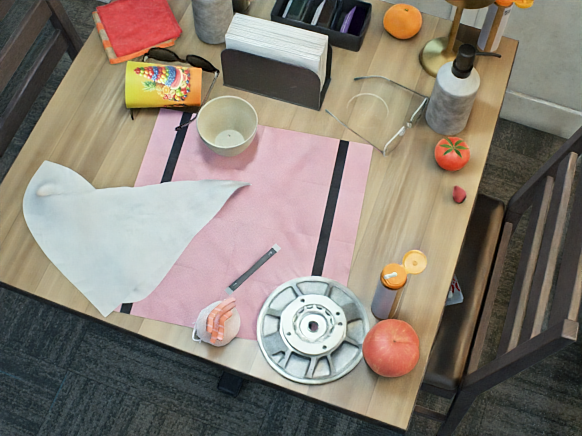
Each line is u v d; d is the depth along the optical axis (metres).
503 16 1.321
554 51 1.952
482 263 1.542
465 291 1.516
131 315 1.201
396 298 1.112
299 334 1.175
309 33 1.282
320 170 1.311
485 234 1.570
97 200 1.274
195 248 1.249
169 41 1.421
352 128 1.349
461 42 1.412
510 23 1.925
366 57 1.416
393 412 1.135
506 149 2.204
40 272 1.232
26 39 1.489
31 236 1.260
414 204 1.285
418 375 1.160
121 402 1.891
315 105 1.353
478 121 1.356
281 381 1.156
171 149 1.330
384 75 1.398
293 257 1.243
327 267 1.235
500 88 1.387
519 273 1.380
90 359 1.938
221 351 1.176
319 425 1.867
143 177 1.306
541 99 2.130
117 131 1.347
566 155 1.366
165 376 1.920
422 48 1.411
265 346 1.170
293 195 1.291
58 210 1.252
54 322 1.980
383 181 1.304
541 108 2.146
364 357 1.133
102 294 1.213
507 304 2.001
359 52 1.421
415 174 1.309
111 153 1.328
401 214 1.277
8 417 1.872
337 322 1.166
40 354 1.943
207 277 1.228
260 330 1.181
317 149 1.329
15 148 2.208
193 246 1.251
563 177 1.333
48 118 1.360
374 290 1.219
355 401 1.143
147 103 1.322
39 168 1.314
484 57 1.417
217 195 1.271
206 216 1.271
